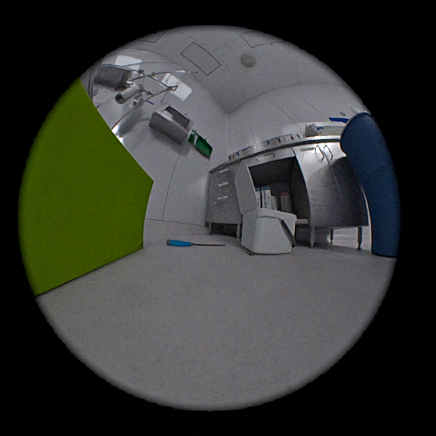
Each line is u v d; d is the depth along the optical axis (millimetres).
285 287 81
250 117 1108
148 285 79
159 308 51
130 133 307
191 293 86
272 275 126
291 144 345
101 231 71
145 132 395
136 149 387
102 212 73
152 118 334
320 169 225
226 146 1527
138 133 355
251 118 1090
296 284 78
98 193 60
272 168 583
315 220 269
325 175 204
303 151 293
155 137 474
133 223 160
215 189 912
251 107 1061
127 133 290
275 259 212
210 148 997
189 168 804
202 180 963
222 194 828
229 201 755
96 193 57
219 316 53
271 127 802
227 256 256
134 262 121
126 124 250
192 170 837
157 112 297
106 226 82
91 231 52
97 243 62
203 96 862
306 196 331
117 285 53
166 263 158
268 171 640
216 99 1252
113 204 95
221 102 1349
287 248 251
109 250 85
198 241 465
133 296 51
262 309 55
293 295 59
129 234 146
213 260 215
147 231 494
